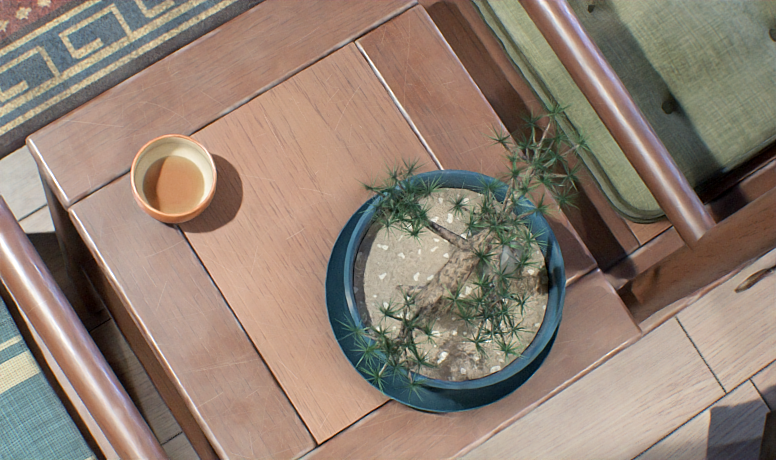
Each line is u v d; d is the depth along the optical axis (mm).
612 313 1330
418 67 1364
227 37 1352
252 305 1299
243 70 1347
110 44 1943
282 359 1291
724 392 1928
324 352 1297
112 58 1939
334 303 1292
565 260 1337
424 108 1356
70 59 1933
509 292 1115
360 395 1291
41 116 1913
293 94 1347
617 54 1528
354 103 1351
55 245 1882
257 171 1327
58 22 1943
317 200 1327
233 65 1347
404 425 1289
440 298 1205
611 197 1509
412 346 1166
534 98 1541
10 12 1939
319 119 1344
